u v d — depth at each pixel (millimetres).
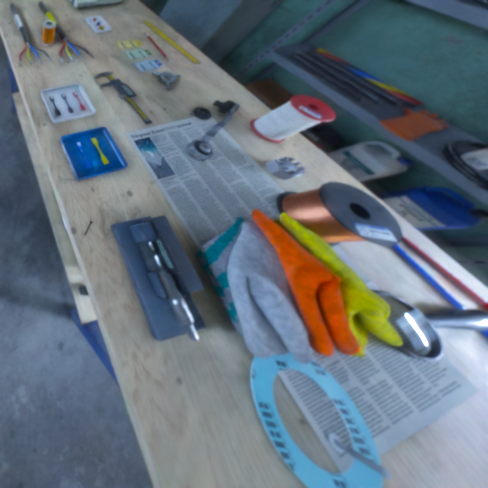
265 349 272
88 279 345
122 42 735
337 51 1237
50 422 779
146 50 709
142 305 319
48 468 723
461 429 261
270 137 500
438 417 266
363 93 1063
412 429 260
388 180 1164
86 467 725
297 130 462
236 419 263
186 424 260
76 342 903
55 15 838
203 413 266
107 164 461
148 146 491
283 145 498
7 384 831
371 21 1111
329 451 250
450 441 256
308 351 257
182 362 291
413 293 339
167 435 255
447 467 245
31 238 1131
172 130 518
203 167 462
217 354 296
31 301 979
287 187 439
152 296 318
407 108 1019
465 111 936
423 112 977
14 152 1433
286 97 1400
